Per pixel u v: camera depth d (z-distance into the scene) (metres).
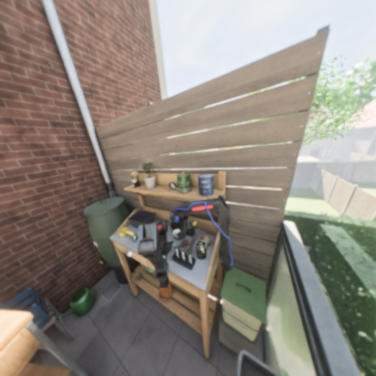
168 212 1.274
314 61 0.496
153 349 1.102
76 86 1.286
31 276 1.197
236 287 0.887
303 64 0.513
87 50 1.400
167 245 0.839
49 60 1.160
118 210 1.388
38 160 1.162
